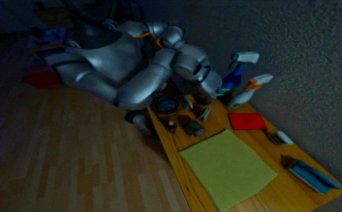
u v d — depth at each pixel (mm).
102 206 886
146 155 1114
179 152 406
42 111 1472
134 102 221
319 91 316
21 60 2277
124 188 954
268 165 380
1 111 1485
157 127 474
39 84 1505
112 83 243
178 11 774
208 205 320
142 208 874
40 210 878
